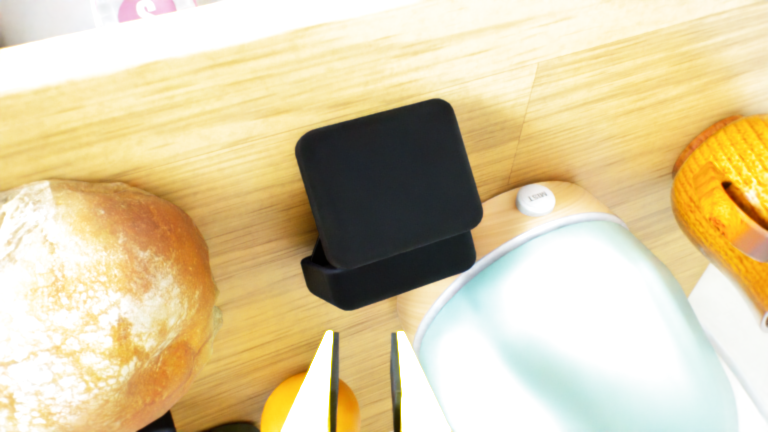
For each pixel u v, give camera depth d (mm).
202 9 226
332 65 241
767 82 372
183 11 225
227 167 254
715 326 561
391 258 266
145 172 240
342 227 246
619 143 353
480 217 263
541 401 286
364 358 400
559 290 295
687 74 335
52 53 209
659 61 318
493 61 273
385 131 252
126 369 212
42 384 202
